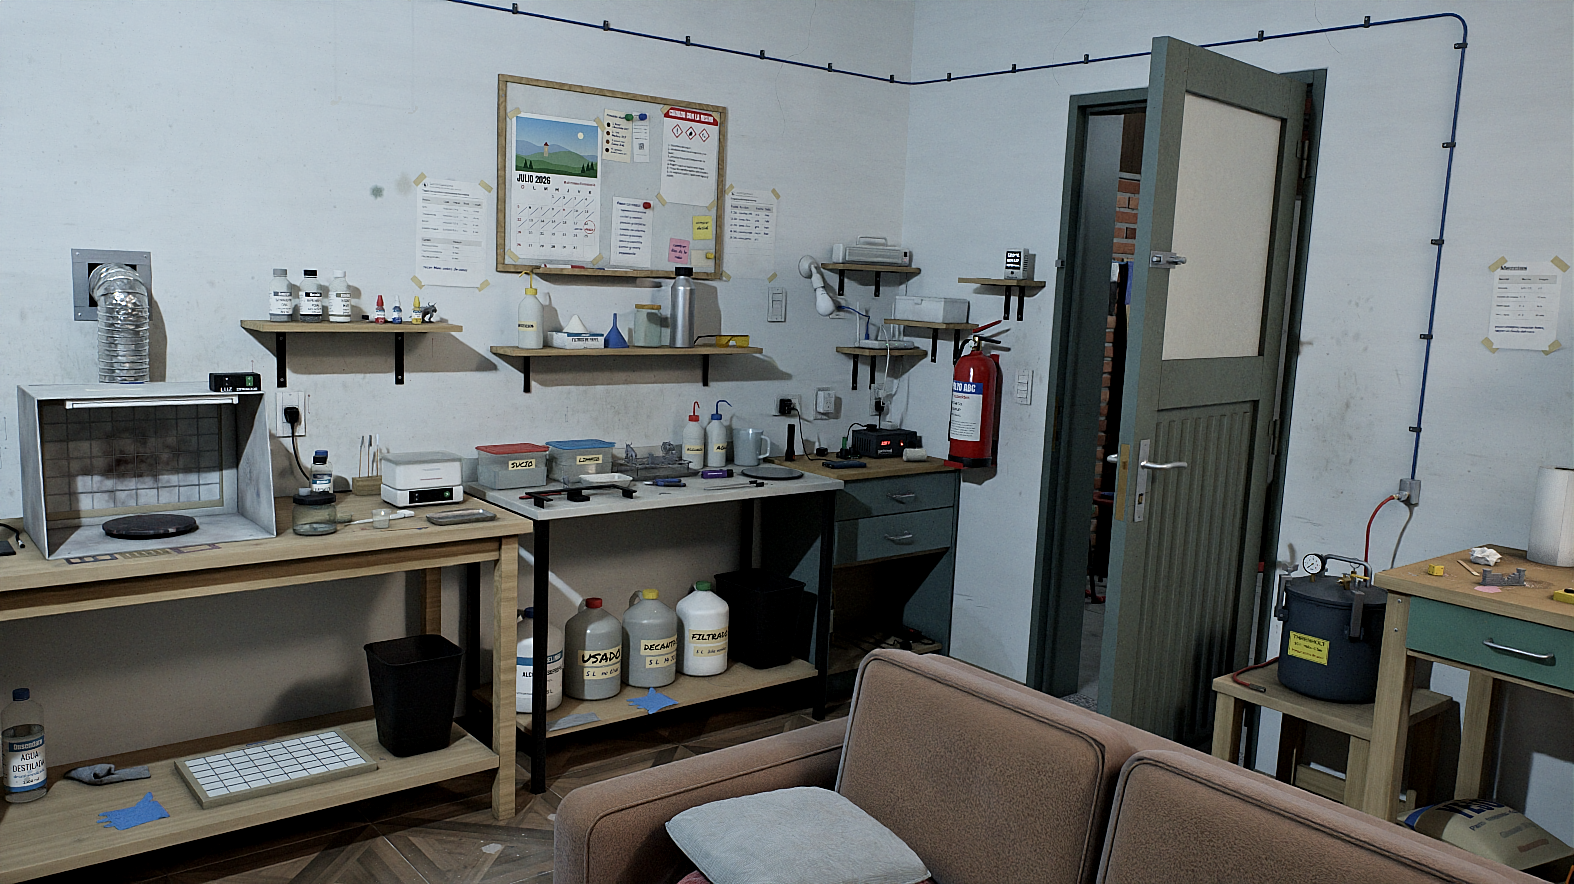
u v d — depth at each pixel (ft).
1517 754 9.776
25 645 9.555
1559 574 8.816
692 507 13.473
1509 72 9.543
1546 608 7.811
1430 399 10.148
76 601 8.102
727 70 12.966
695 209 12.907
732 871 5.824
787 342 14.004
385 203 10.860
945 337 14.438
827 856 5.920
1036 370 13.393
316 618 10.985
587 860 6.290
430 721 10.181
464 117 11.210
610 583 12.929
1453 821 9.151
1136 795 5.676
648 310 12.757
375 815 10.341
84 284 9.457
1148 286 9.255
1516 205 9.557
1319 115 10.750
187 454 9.511
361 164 10.680
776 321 13.859
